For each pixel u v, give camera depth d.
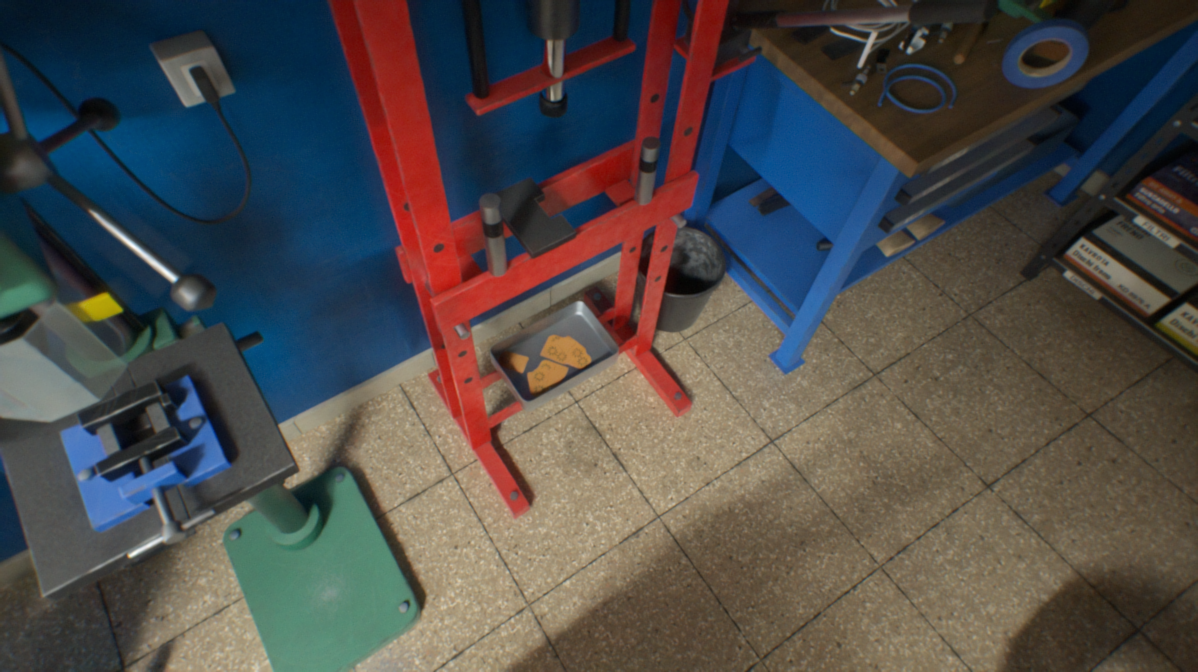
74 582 0.895
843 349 2.222
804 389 2.144
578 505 1.933
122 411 0.958
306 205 1.448
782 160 1.841
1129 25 1.631
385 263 1.703
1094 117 2.476
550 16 1.049
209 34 1.118
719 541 1.898
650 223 1.550
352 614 1.735
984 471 2.032
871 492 1.985
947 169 1.632
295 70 1.230
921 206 1.694
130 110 1.138
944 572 1.883
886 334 2.256
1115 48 1.592
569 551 1.870
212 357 1.050
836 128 1.581
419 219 1.160
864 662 1.765
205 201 1.319
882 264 2.171
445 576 1.828
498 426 2.046
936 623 1.819
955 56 1.552
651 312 1.950
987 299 2.339
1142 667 1.798
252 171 1.325
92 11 1.023
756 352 2.205
